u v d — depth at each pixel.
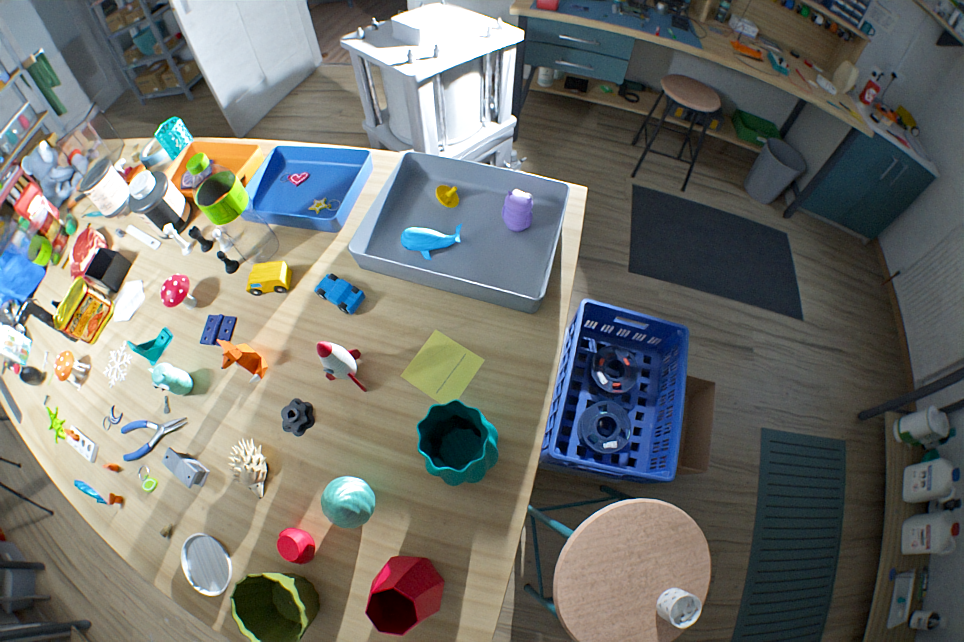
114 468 0.354
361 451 0.409
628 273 1.590
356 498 0.332
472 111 1.175
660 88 1.995
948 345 0.998
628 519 0.596
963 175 0.931
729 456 1.225
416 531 0.370
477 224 0.557
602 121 2.096
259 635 0.254
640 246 1.654
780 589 0.951
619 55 1.337
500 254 0.533
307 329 0.477
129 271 0.518
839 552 0.983
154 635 0.772
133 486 0.355
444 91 1.042
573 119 2.090
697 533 0.576
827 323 1.494
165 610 0.847
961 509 0.665
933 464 0.783
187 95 2.306
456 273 0.517
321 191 0.589
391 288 0.508
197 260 0.528
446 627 0.319
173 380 0.389
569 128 2.045
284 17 1.883
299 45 2.129
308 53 2.249
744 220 1.767
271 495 0.377
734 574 1.012
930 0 0.632
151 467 0.373
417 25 0.900
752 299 1.540
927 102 1.117
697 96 1.439
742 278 1.592
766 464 1.197
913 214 1.393
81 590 0.759
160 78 2.221
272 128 2.068
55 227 0.511
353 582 0.338
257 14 1.672
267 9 1.720
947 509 0.700
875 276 1.651
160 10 1.653
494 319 0.490
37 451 0.341
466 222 0.559
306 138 2.000
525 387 0.449
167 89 2.311
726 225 1.741
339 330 0.478
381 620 0.259
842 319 1.506
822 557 0.984
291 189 0.593
